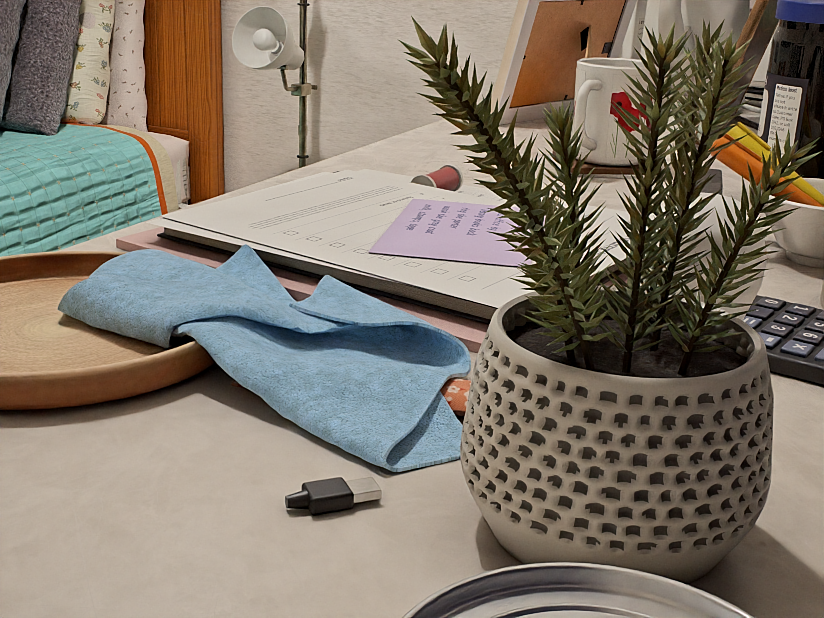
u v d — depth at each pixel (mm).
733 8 1408
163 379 535
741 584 402
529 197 311
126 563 399
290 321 586
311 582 392
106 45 2522
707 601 202
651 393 359
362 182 889
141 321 568
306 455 485
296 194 843
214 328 552
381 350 600
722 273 374
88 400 515
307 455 485
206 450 486
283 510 439
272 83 2639
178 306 565
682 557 376
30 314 617
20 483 451
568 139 413
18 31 2306
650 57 351
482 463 399
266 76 2641
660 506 365
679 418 360
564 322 358
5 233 2072
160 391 543
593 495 367
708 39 424
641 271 380
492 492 393
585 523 372
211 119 2658
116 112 2641
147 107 2740
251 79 2661
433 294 652
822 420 542
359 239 734
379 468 476
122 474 462
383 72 2503
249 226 754
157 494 447
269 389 516
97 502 439
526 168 315
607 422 361
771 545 429
